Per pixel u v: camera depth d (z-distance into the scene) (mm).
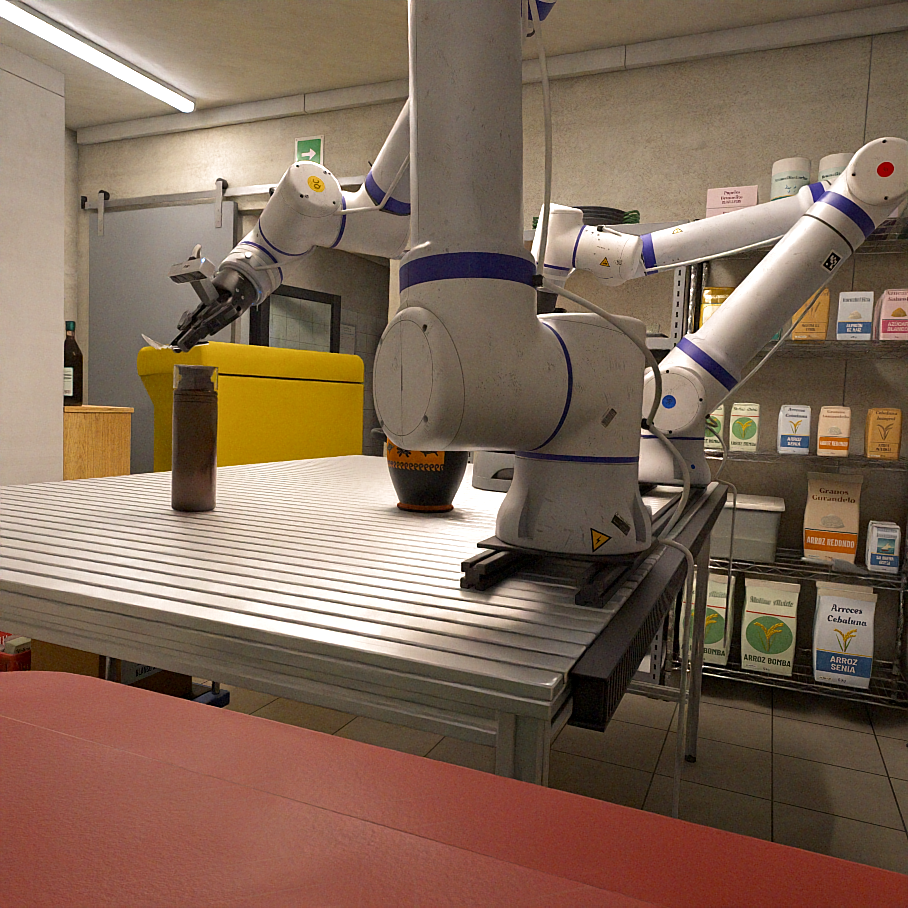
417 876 120
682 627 2801
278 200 1214
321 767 161
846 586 2740
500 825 142
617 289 3243
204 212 4052
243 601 736
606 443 874
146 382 3407
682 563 1081
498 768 572
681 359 1621
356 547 1031
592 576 792
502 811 147
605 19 2943
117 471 2846
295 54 3355
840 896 125
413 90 824
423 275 787
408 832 132
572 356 839
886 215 1521
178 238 4134
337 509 1386
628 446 891
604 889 119
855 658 2571
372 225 1291
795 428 2605
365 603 748
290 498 1504
